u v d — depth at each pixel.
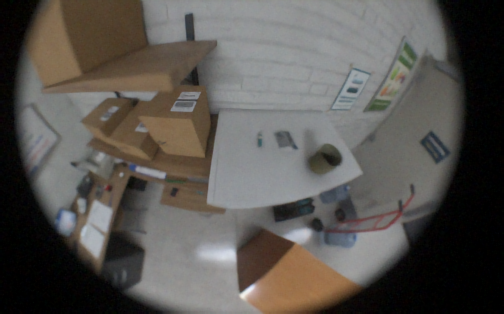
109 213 0.345
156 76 0.093
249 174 0.285
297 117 0.490
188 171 0.307
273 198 0.229
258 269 0.269
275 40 0.340
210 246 0.687
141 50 0.230
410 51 0.241
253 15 0.289
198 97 0.301
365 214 0.544
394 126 0.559
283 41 0.341
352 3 0.216
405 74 0.348
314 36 0.322
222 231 0.856
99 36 0.122
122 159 0.279
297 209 1.039
